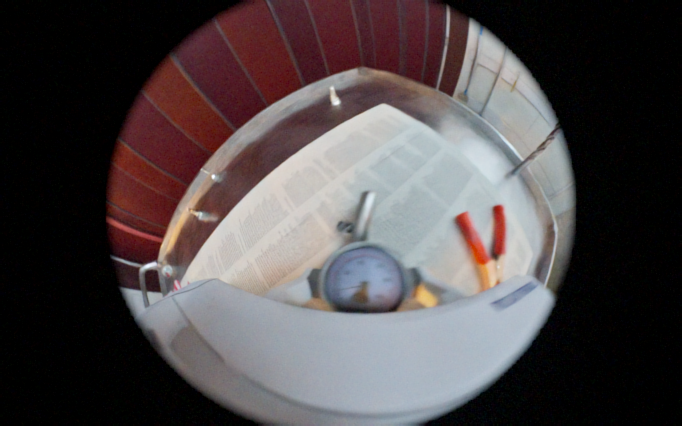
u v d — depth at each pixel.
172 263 0.148
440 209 0.103
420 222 0.103
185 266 0.135
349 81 0.211
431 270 0.089
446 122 0.135
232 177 0.166
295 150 0.154
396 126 0.142
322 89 0.211
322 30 0.285
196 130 0.359
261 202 0.137
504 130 0.700
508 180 0.092
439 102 0.151
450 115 0.139
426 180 0.114
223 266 0.121
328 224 0.116
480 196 0.097
